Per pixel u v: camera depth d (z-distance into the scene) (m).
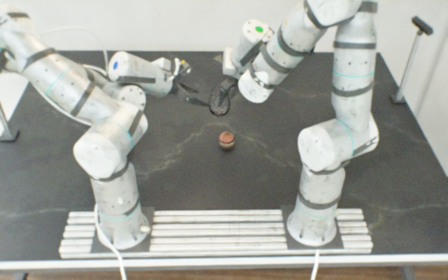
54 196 1.664
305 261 1.521
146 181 1.735
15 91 2.732
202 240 1.492
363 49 1.135
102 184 1.287
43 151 1.838
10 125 1.950
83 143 1.189
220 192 1.706
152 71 1.491
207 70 2.320
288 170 1.804
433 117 2.692
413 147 1.932
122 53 1.439
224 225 1.541
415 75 2.722
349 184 1.759
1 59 1.246
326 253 1.519
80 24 2.462
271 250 1.501
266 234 1.530
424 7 2.443
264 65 1.312
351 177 1.787
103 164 1.208
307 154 1.286
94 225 1.552
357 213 1.606
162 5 2.403
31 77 1.226
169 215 1.569
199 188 1.717
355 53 1.146
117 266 1.510
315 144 1.235
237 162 1.828
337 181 1.327
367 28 1.136
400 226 1.614
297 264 1.548
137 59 1.461
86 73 1.446
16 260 1.460
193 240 1.491
